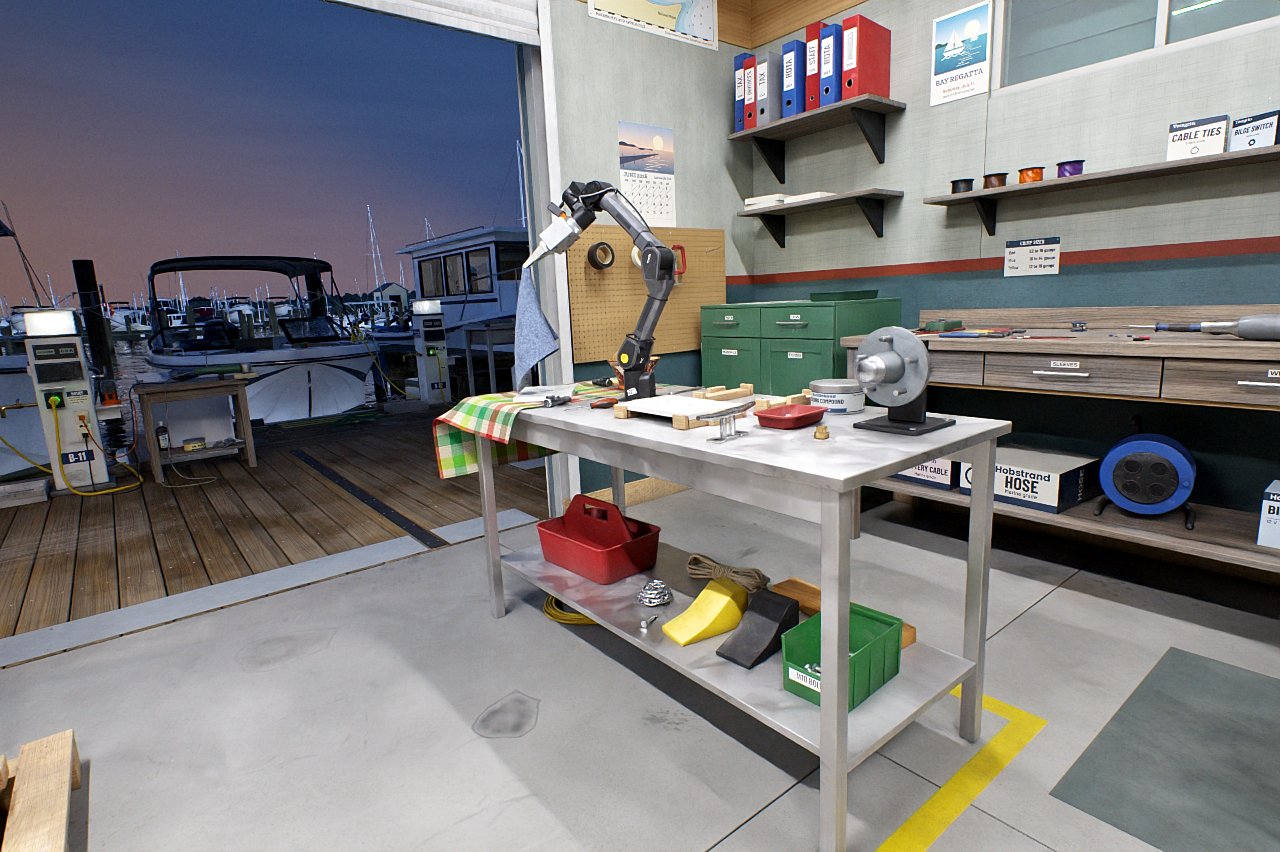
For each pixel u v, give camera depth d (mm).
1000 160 2664
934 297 2958
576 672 1874
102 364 10932
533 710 1708
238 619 2299
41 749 1473
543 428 1781
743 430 1422
